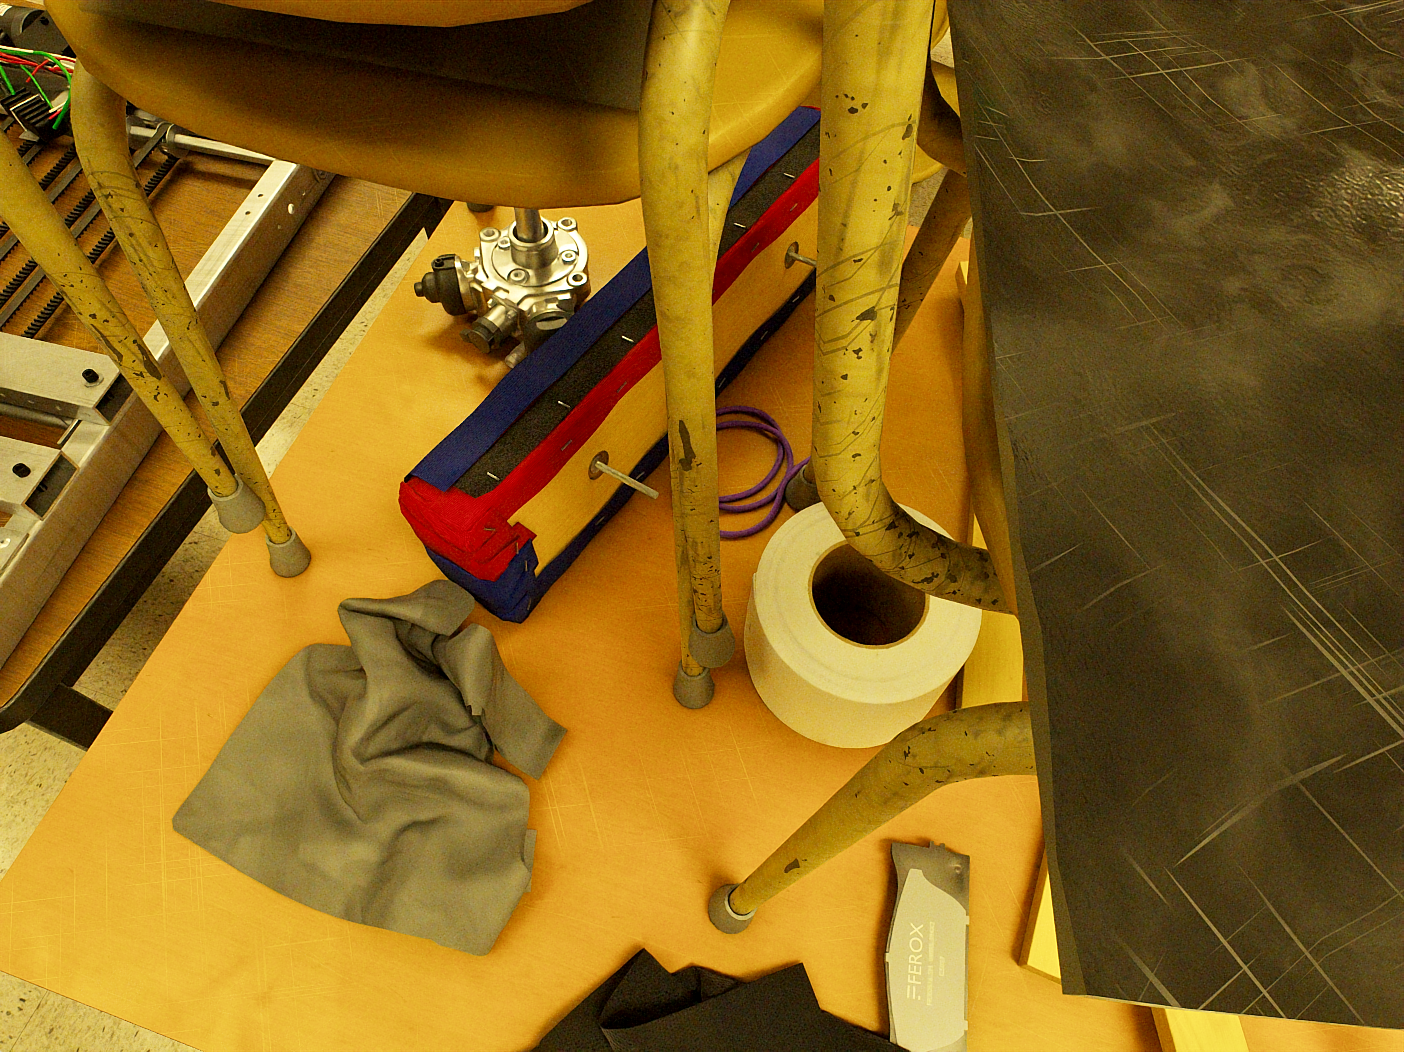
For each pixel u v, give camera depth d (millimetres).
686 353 335
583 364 652
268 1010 563
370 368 817
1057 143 297
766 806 631
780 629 583
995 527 258
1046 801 168
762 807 630
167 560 807
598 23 370
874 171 169
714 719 661
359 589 708
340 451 772
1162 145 316
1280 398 260
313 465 764
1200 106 332
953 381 822
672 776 640
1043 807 168
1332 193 311
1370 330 278
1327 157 320
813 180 764
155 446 771
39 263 412
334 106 353
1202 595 221
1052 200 281
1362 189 312
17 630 674
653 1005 557
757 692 672
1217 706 207
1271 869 189
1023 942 589
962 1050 545
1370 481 252
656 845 616
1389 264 295
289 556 695
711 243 370
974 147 258
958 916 582
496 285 785
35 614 687
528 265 788
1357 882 193
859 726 604
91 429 717
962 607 592
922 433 793
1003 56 305
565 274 791
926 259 483
